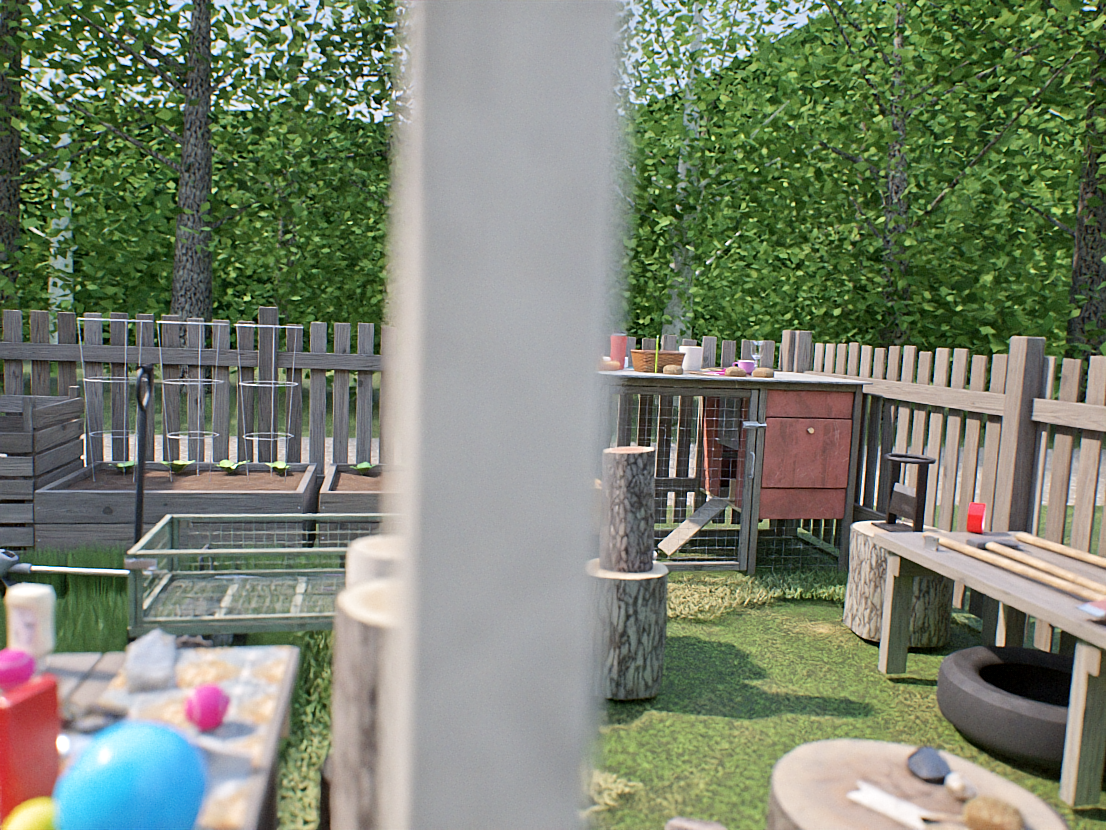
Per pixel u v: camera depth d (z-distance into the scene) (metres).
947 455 3.816
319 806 1.498
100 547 3.642
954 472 3.768
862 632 3.451
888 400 4.270
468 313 0.346
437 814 0.368
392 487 4.164
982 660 2.821
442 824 0.369
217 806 1.103
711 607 3.661
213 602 2.640
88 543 3.630
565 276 0.353
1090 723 2.220
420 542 0.353
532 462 0.359
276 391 4.537
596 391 0.361
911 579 3.054
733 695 2.912
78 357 4.346
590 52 0.345
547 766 0.375
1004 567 2.647
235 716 1.351
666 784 2.320
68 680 1.457
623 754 2.474
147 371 2.535
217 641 2.864
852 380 4.376
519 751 0.372
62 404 4.016
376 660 1.119
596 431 0.363
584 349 0.358
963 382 3.725
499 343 0.350
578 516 0.365
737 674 3.094
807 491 4.323
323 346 4.618
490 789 0.371
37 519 3.580
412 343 0.345
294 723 2.576
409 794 0.364
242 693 1.434
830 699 2.913
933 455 3.913
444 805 0.368
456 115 0.337
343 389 4.665
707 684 2.994
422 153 0.336
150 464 4.363
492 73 0.338
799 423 4.256
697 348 4.653
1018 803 1.626
